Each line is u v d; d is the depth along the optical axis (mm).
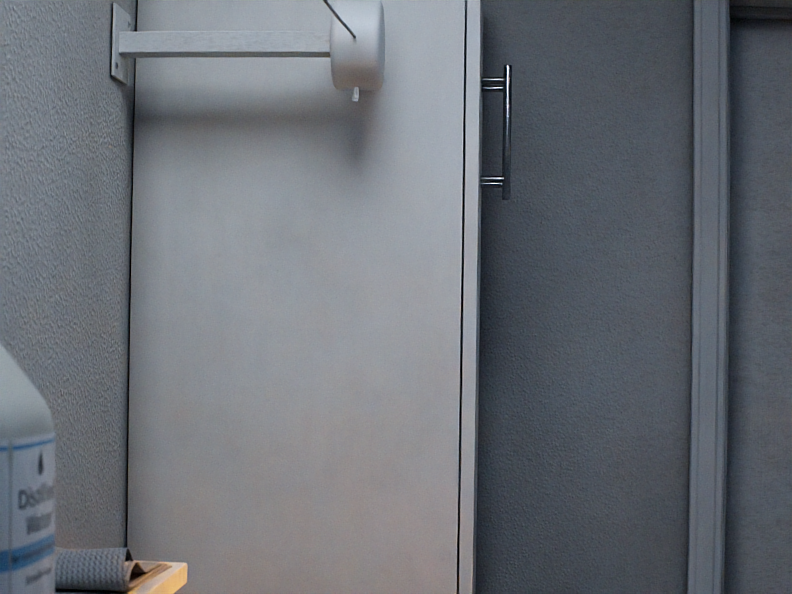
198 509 1924
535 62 2508
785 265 2578
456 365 1907
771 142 2584
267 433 1921
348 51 1788
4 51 1415
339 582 1911
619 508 2484
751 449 2576
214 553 1922
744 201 2585
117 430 1884
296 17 1929
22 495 984
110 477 1850
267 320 1924
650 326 2487
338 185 1921
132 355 1934
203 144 1934
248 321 1925
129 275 1938
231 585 1920
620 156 2496
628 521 2483
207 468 1925
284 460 1919
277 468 1919
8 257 1441
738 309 2582
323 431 1916
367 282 1917
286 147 1927
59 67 1602
